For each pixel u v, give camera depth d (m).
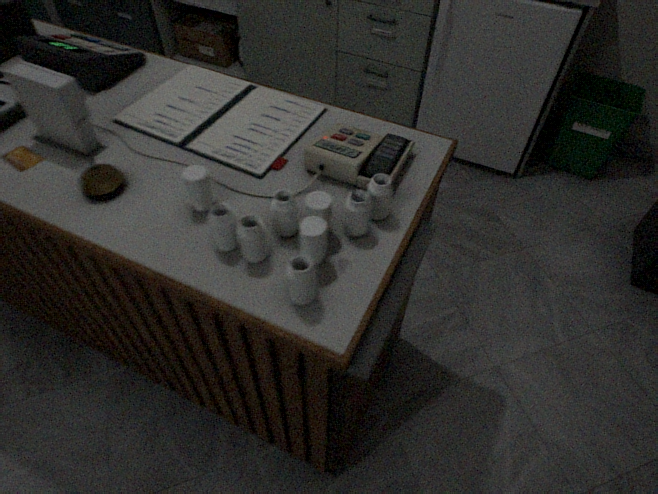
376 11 2.087
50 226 0.866
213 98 1.136
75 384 1.612
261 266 0.810
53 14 3.065
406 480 1.429
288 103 1.129
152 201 0.912
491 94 2.082
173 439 1.497
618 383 1.648
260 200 0.919
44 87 0.889
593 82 2.263
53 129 0.988
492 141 2.245
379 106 2.435
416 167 0.994
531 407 1.586
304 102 1.133
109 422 1.529
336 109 1.133
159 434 1.506
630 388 1.637
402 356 1.703
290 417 1.096
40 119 0.983
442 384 1.635
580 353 1.723
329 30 2.257
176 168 0.978
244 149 1.008
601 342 1.755
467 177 2.367
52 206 0.898
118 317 1.158
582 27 1.771
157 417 1.542
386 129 1.082
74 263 1.012
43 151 1.008
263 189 0.940
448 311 1.835
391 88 2.328
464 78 2.087
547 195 2.288
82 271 1.028
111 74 1.180
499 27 1.872
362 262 0.820
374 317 0.782
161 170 0.973
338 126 1.039
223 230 0.785
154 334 1.159
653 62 2.170
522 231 2.126
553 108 2.529
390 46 2.174
